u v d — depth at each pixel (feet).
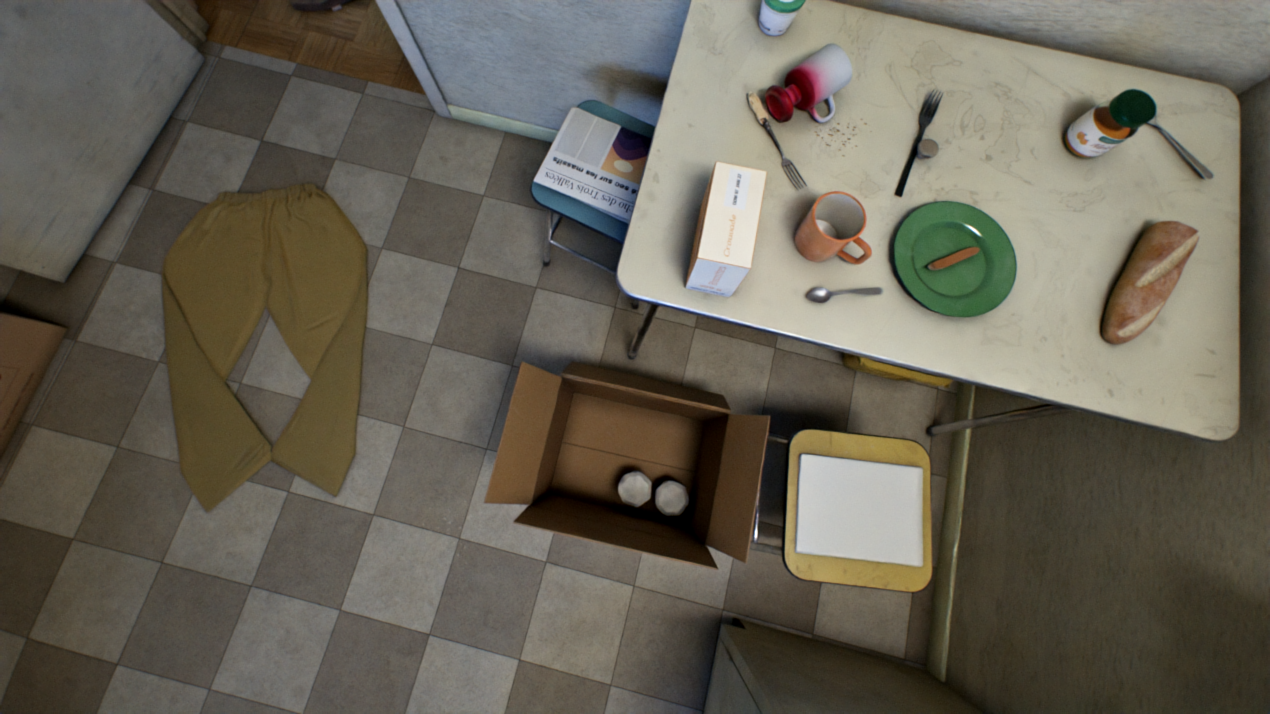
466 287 5.363
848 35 3.210
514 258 5.442
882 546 3.471
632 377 4.401
